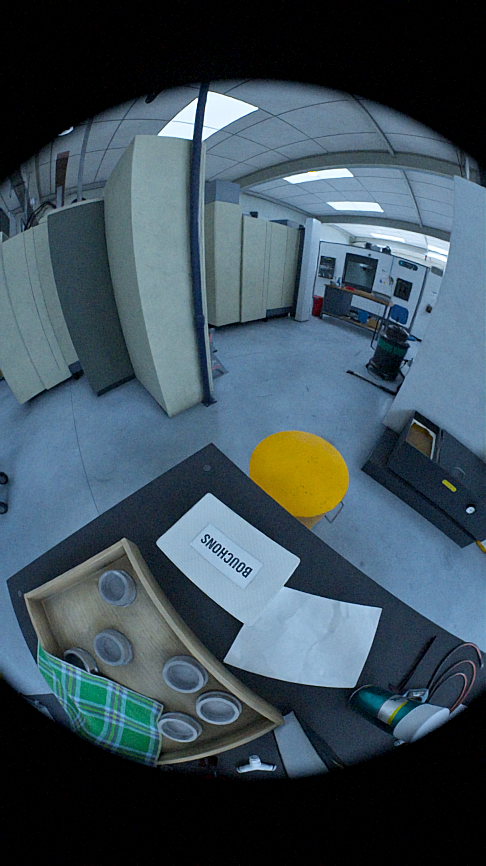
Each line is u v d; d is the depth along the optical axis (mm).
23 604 135
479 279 462
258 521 362
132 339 1545
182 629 192
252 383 2152
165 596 246
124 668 132
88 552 277
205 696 118
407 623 191
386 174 1546
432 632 156
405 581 803
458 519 856
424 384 1145
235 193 1717
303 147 1410
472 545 832
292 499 634
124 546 263
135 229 671
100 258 1119
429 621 177
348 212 5188
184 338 1401
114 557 266
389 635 184
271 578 228
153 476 1319
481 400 812
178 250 938
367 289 4709
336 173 2328
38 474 1183
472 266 450
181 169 499
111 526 326
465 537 812
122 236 777
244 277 2842
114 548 258
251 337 3136
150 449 1484
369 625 208
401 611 213
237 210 1935
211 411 1814
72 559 257
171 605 236
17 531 782
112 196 592
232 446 1542
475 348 719
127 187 458
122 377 2056
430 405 1171
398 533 1039
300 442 803
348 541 1040
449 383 981
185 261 1022
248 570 235
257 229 2327
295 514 609
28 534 808
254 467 728
